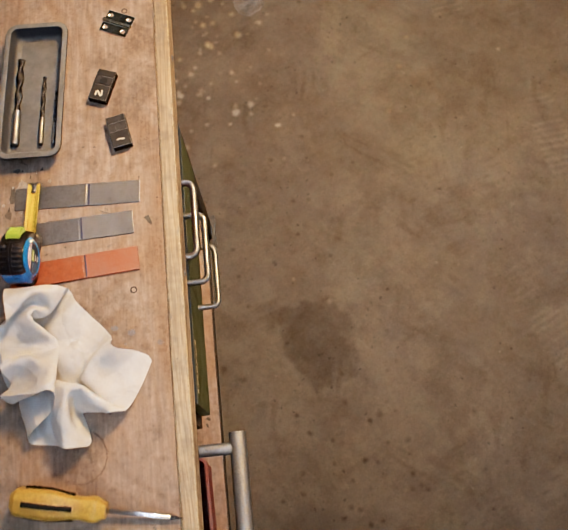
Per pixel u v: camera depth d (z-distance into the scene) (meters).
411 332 1.764
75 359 0.836
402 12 2.032
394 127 1.926
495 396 1.716
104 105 0.941
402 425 1.699
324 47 2.001
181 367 0.840
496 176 1.881
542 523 1.629
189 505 0.795
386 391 1.723
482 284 1.797
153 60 0.960
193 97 1.960
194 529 0.788
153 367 0.841
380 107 1.944
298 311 1.783
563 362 1.737
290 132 1.925
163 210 0.898
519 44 1.998
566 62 1.980
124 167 0.915
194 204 1.009
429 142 1.912
